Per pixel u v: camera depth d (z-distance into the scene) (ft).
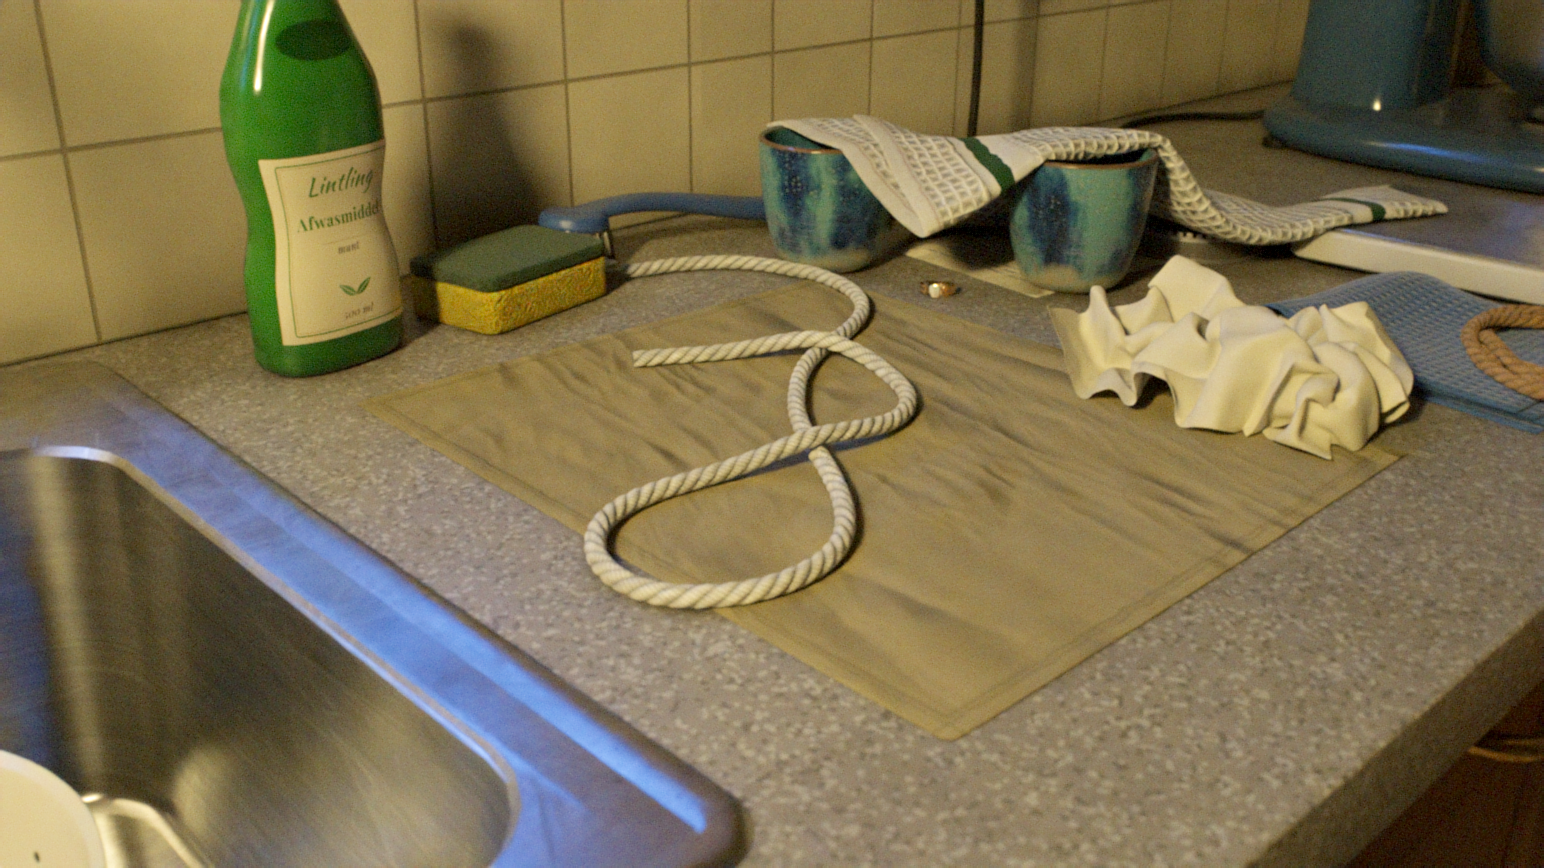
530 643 1.584
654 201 2.930
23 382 2.276
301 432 2.119
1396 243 2.796
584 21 2.935
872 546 1.792
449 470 1.999
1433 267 2.744
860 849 1.272
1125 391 2.200
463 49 2.765
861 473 1.990
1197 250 2.939
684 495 1.923
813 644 1.580
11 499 2.051
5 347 2.353
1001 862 1.257
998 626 1.617
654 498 1.884
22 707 2.133
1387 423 2.143
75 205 2.363
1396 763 1.463
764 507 1.891
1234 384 2.084
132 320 2.482
